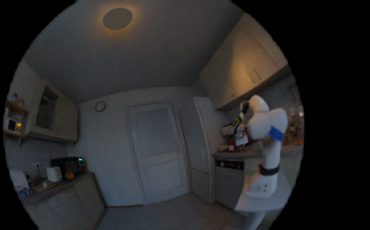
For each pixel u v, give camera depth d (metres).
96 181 1.313
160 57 1.028
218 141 1.057
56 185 0.374
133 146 1.546
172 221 0.791
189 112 1.296
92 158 1.393
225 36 0.423
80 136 1.428
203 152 1.089
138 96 1.738
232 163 0.656
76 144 1.382
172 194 1.453
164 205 1.254
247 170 0.453
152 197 1.400
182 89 1.918
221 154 0.815
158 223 0.796
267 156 0.134
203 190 1.077
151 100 1.737
